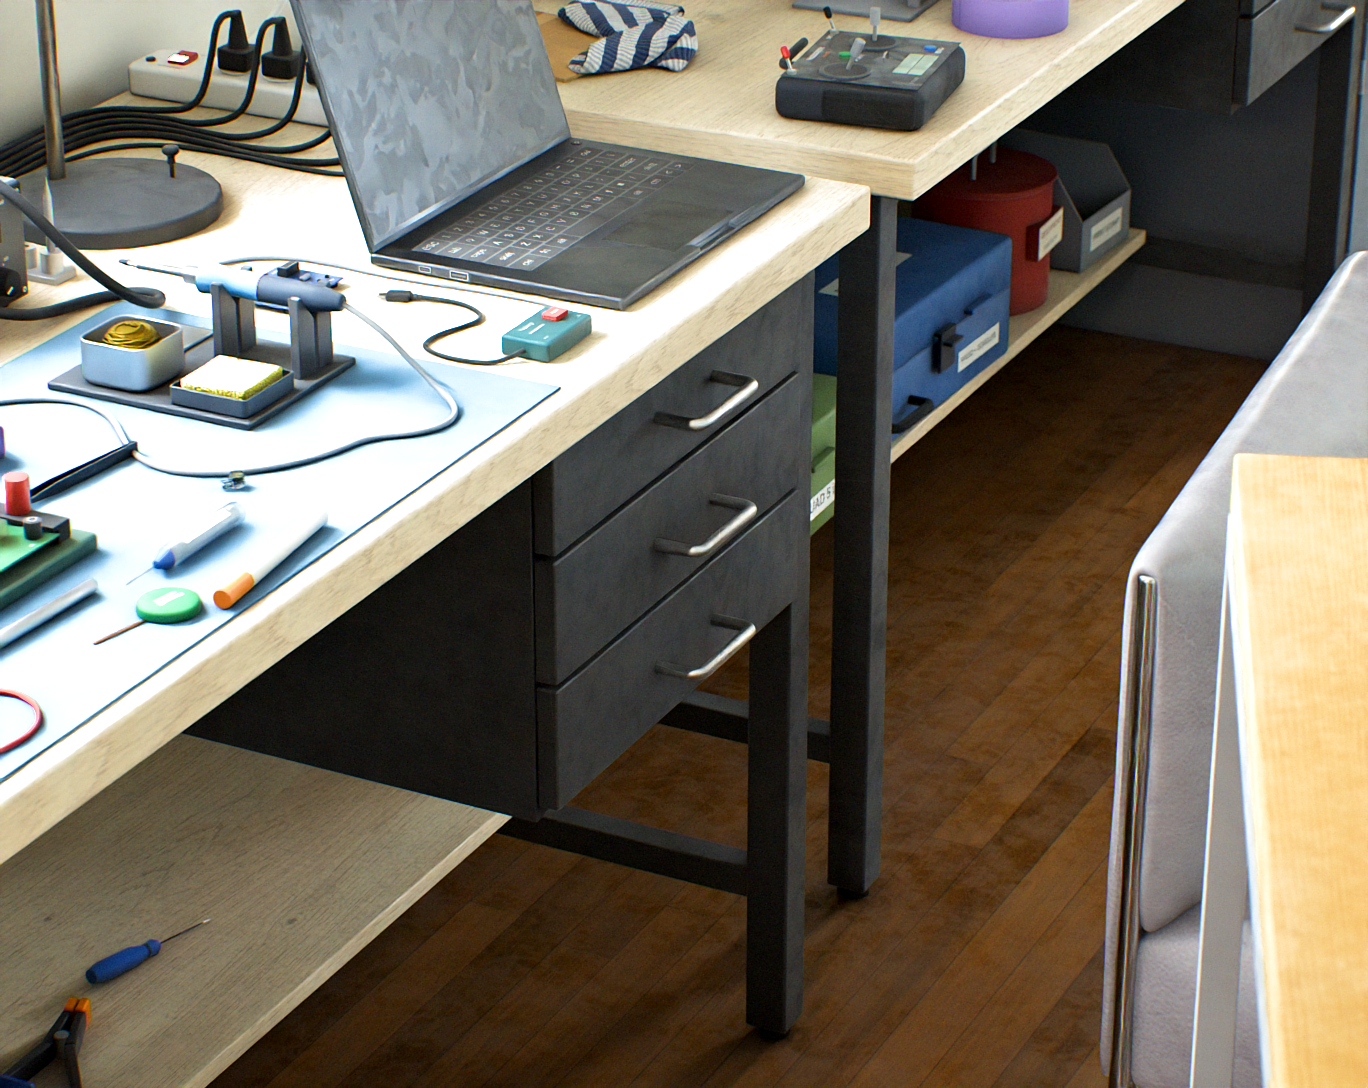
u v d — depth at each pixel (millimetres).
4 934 3098
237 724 2868
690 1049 3283
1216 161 4725
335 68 2791
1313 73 4620
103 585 2288
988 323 4237
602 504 2722
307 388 2572
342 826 3269
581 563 2708
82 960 3060
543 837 3331
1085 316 4894
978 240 4238
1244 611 1848
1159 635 2528
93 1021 2973
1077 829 3651
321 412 2545
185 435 2507
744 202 2917
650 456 2781
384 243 2823
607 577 2753
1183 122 4726
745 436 2934
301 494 2416
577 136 3317
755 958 3265
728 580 2957
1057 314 4457
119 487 2427
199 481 2436
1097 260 4595
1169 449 4527
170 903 3146
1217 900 2109
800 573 3113
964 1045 3289
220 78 3157
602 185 2953
